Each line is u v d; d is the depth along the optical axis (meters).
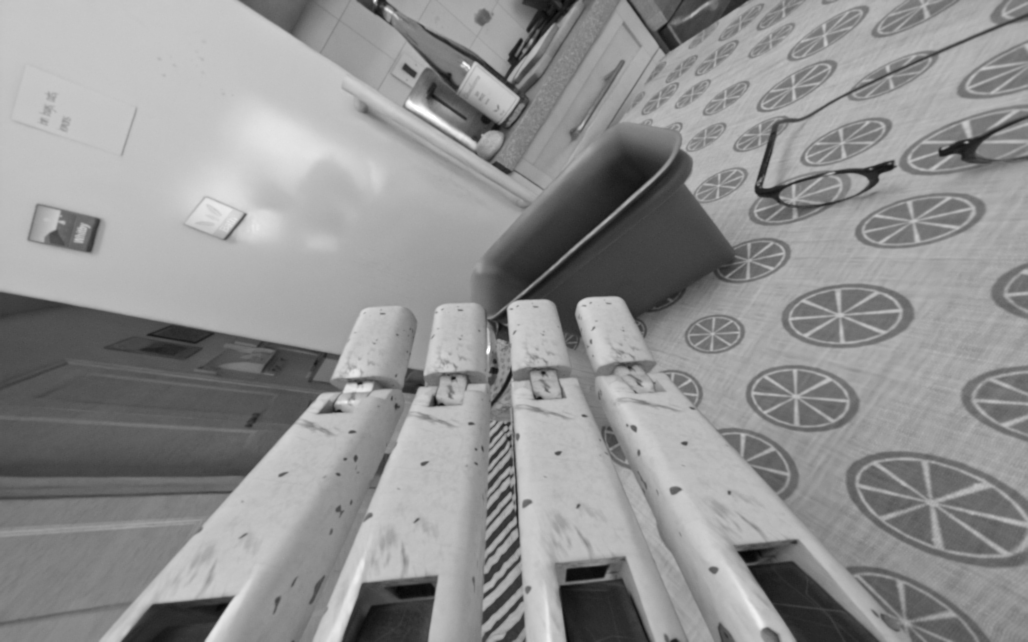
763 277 0.230
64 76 0.331
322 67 0.417
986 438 0.130
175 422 1.580
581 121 0.622
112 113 0.353
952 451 0.135
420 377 1.974
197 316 0.450
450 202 0.552
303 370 2.704
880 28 0.250
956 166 0.177
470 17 0.948
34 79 0.322
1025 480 0.120
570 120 0.654
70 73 0.332
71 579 0.764
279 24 0.735
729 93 0.353
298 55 0.403
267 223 0.449
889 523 0.139
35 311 2.117
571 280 0.236
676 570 0.189
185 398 1.803
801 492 0.164
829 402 0.172
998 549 0.118
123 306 0.412
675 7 0.622
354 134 0.457
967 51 0.198
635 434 0.051
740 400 0.205
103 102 0.347
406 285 0.568
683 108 0.409
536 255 0.318
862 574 0.138
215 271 0.442
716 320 0.243
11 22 0.307
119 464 1.260
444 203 0.548
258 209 0.439
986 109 0.178
